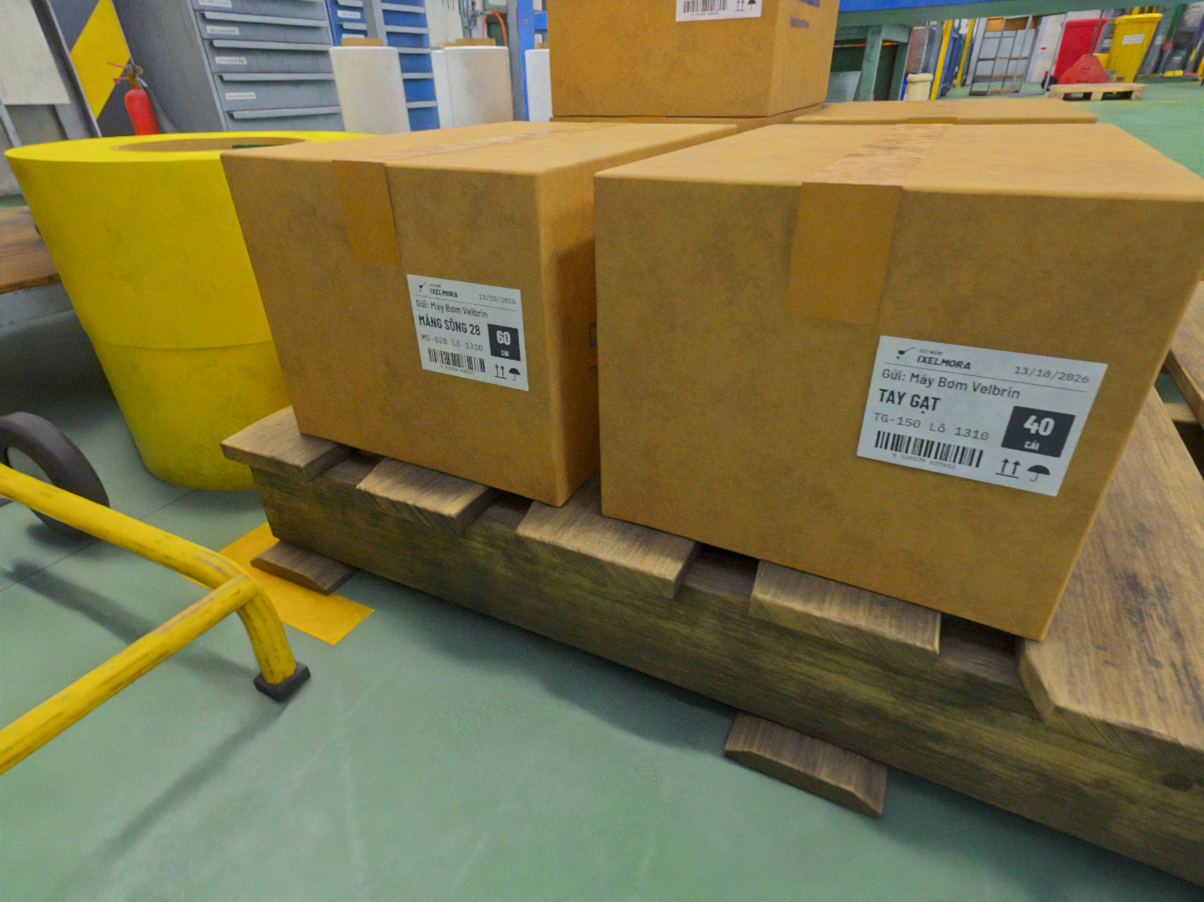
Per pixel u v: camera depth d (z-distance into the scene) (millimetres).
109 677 429
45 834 463
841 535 425
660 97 832
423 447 570
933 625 410
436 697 552
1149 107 6479
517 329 463
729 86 793
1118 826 408
